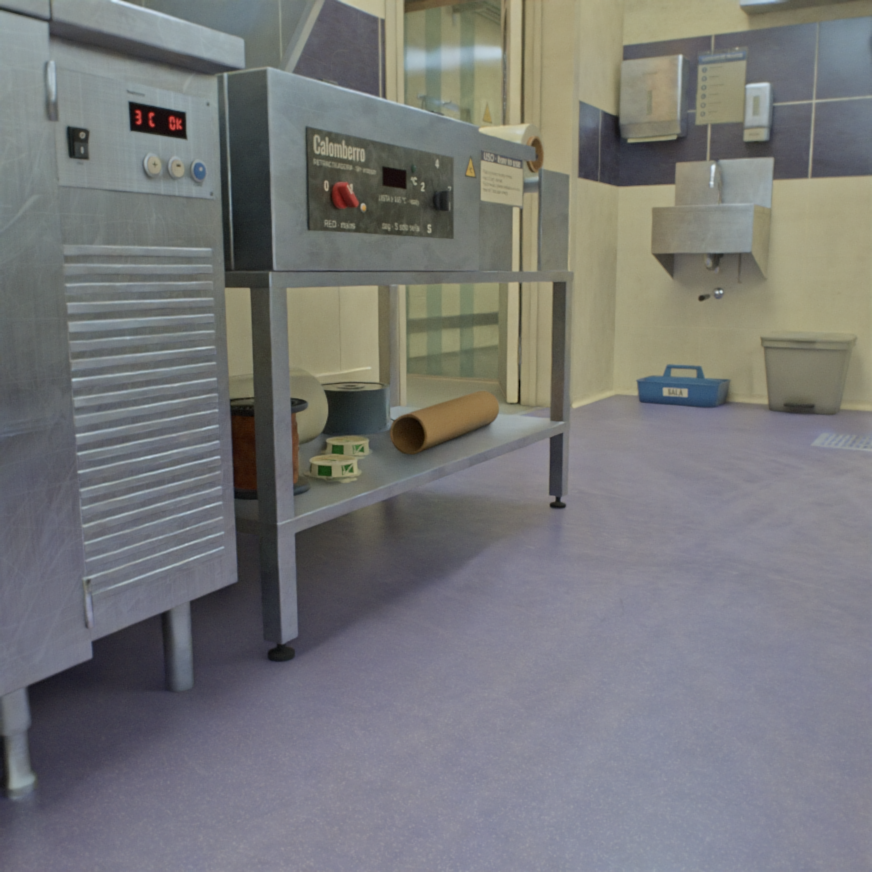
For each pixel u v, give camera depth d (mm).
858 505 2420
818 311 4150
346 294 2671
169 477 1237
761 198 4183
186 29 1128
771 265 4220
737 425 3691
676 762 1153
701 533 2166
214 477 1306
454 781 1112
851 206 4016
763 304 4264
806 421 3786
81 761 1157
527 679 1392
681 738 1212
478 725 1250
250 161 1330
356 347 2737
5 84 929
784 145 4113
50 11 970
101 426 1133
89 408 1115
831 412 3945
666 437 3426
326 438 2133
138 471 1190
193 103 1209
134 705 1308
